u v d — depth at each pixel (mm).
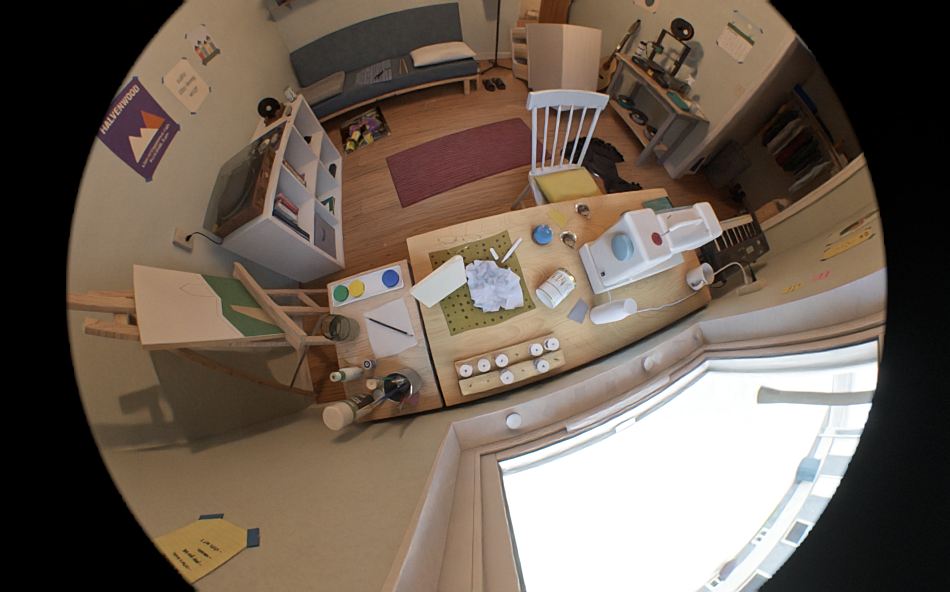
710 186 1759
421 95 1963
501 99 1930
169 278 327
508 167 1698
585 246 684
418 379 640
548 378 717
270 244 945
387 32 1367
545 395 536
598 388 534
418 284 506
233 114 744
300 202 1206
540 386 651
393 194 1656
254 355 917
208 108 509
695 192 1719
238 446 398
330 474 296
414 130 1822
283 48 1059
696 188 1734
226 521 85
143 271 223
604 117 1909
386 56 1599
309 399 1253
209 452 293
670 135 1530
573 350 675
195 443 326
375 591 70
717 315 522
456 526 227
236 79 648
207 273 683
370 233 1584
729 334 439
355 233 1586
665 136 1595
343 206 1644
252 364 882
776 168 1042
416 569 113
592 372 598
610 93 1608
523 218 773
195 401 451
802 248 462
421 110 1895
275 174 835
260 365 940
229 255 852
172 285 326
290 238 980
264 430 629
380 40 1422
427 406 650
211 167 667
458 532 213
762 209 972
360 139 1818
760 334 325
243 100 799
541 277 727
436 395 657
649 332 683
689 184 1740
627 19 1062
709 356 465
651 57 1060
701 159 1556
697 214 468
